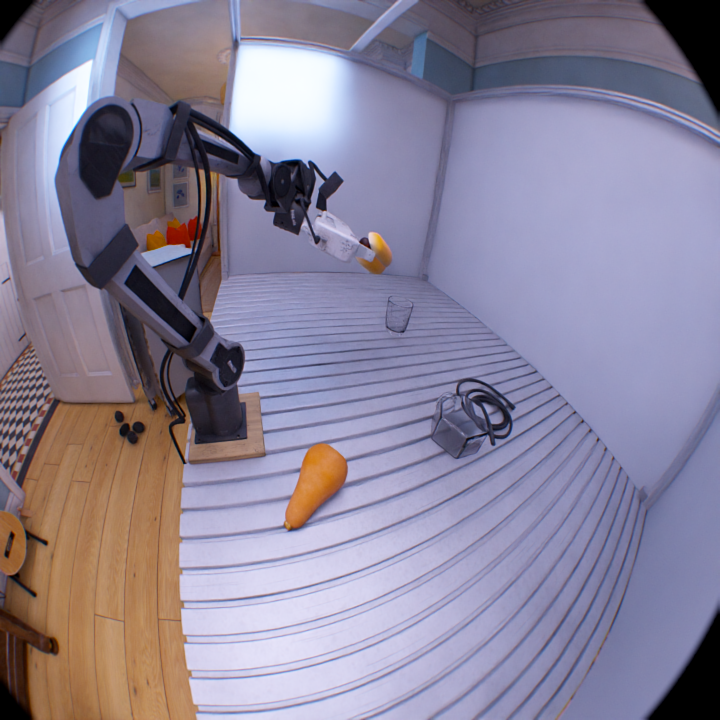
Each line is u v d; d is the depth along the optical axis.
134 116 0.095
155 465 1.121
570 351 0.583
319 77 0.673
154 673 0.366
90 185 0.089
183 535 0.255
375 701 0.135
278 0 0.818
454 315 0.969
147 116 0.105
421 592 0.242
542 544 0.281
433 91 0.782
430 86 0.757
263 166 0.278
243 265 1.012
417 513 0.335
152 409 1.389
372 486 0.366
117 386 1.301
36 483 0.656
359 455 0.412
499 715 0.086
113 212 0.119
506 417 0.508
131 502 0.910
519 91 0.476
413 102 0.813
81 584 0.471
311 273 1.117
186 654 0.141
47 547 0.467
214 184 3.882
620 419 0.399
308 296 0.900
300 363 0.586
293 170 0.359
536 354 0.721
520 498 0.348
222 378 0.311
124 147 0.100
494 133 0.686
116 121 0.083
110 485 0.925
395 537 0.303
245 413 0.423
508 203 0.733
